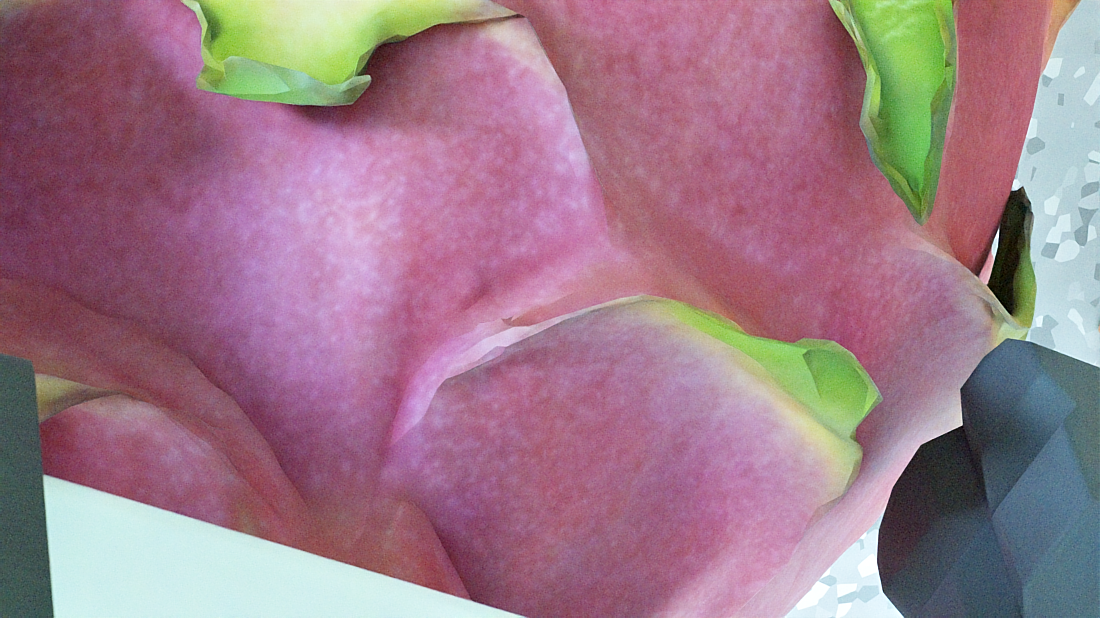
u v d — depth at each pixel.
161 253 0.089
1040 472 0.104
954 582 0.108
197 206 0.089
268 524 0.085
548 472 0.092
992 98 0.124
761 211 0.102
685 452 0.097
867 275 0.108
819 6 0.106
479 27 0.092
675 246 0.098
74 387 0.084
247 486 0.085
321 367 0.088
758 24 0.103
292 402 0.088
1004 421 0.110
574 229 0.093
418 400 0.088
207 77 0.087
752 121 0.102
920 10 0.107
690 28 0.101
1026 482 0.105
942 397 0.121
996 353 0.113
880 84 0.104
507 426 0.090
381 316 0.089
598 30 0.098
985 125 0.123
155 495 0.085
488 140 0.092
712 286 0.099
